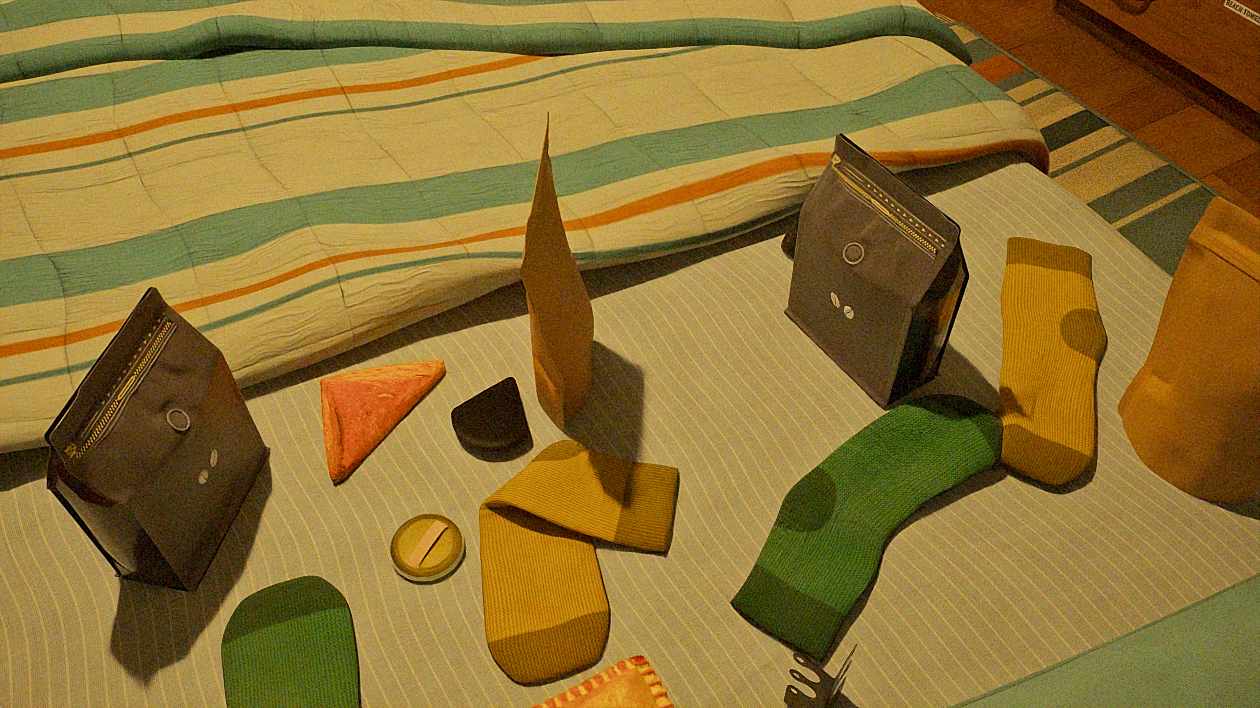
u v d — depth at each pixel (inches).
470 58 45.19
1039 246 38.24
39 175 40.51
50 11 46.85
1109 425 33.43
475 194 39.40
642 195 38.69
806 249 33.91
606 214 38.14
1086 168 75.24
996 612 29.31
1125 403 33.23
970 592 29.72
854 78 43.71
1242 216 26.76
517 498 30.68
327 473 32.69
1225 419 29.33
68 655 28.90
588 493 31.41
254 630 28.90
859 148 31.25
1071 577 29.98
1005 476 32.24
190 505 29.13
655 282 37.87
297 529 31.40
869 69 43.88
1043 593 29.67
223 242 37.60
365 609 29.66
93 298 36.16
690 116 42.31
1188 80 80.25
